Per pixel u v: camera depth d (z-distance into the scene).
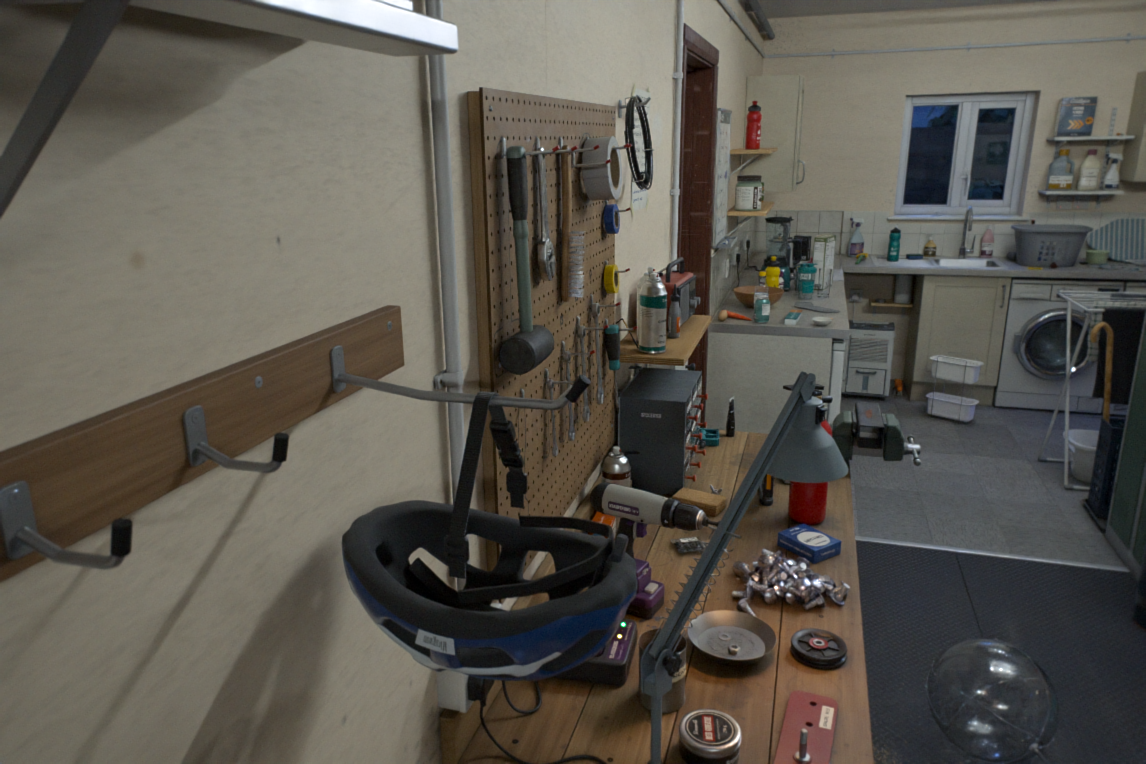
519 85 1.314
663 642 1.072
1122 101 5.435
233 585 0.727
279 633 0.797
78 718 0.582
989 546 3.722
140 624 0.629
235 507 0.722
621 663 1.329
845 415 2.234
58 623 0.560
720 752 1.148
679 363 1.948
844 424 2.191
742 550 1.775
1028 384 5.487
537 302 1.387
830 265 4.751
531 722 1.261
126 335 0.597
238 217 0.701
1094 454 4.304
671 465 2.032
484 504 1.289
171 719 0.668
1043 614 3.200
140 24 0.592
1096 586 3.397
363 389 0.914
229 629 0.727
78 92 0.548
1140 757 2.483
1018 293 5.357
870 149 5.899
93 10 0.396
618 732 1.238
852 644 1.447
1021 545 3.731
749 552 1.767
